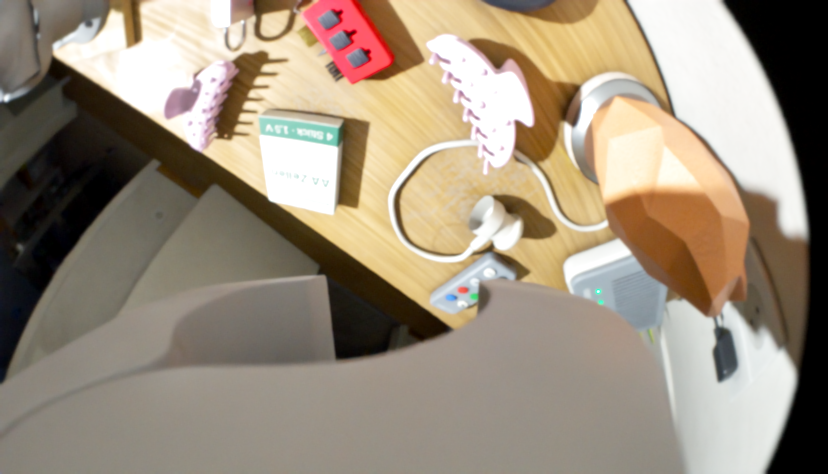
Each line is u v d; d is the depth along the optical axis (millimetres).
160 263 1123
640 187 79
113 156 1417
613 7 65
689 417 200
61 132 1264
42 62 83
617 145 90
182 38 163
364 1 131
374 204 282
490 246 281
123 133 1232
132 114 1108
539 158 187
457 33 134
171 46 169
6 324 1580
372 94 190
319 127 208
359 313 2228
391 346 2145
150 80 200
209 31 158
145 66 185
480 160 209
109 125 1186
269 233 1612
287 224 1585
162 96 217
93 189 1472
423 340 2255
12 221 1193
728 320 82
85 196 1962
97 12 102
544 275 288
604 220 202
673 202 60
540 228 241
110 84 202
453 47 124
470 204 248
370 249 340
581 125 135
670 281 73
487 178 220
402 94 184
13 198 1208
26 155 801
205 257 1298
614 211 109
